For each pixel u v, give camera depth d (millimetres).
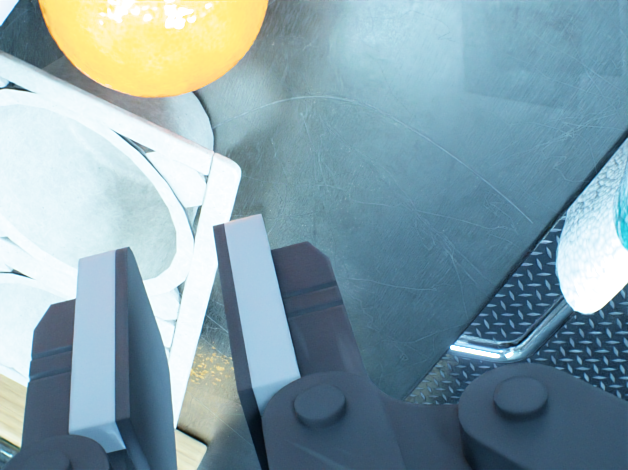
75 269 365
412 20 285
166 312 362
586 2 258
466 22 278
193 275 336
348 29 296
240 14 253
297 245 133
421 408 103
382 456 92
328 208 358
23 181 364
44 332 127
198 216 391
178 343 372
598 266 370
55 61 334
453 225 339
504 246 337
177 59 251
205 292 340
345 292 389
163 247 356
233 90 334
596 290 378
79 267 131
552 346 1856
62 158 375
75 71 320
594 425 90
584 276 378
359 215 354
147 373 123
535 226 324
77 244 369
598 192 389
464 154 314
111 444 105
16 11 347
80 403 107
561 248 397
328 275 126
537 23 269
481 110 299
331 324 118
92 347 115
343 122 325
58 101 297
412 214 343
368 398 99
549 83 282
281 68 318
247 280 121
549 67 278
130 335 118
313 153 341
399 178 333
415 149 321
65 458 97
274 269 125
